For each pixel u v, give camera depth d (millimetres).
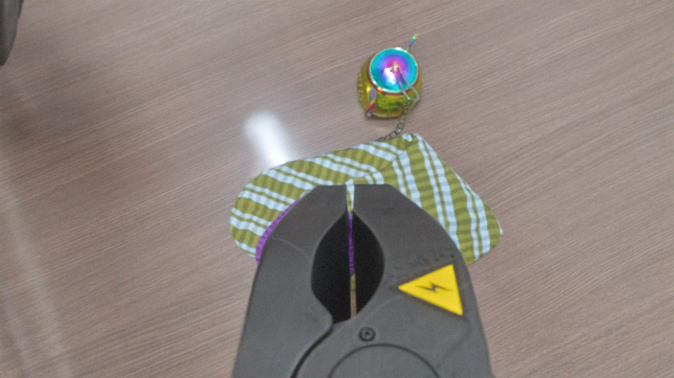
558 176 301
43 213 291
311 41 319
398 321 122
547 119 309
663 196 299
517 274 288
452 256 140
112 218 291
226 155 301
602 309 284
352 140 304
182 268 285
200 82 311
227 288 283
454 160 302
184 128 304
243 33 319
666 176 302
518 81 315
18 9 189
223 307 281
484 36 322
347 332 120
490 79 315
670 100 314
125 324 278
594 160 304
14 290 281
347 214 192
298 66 315
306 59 316
